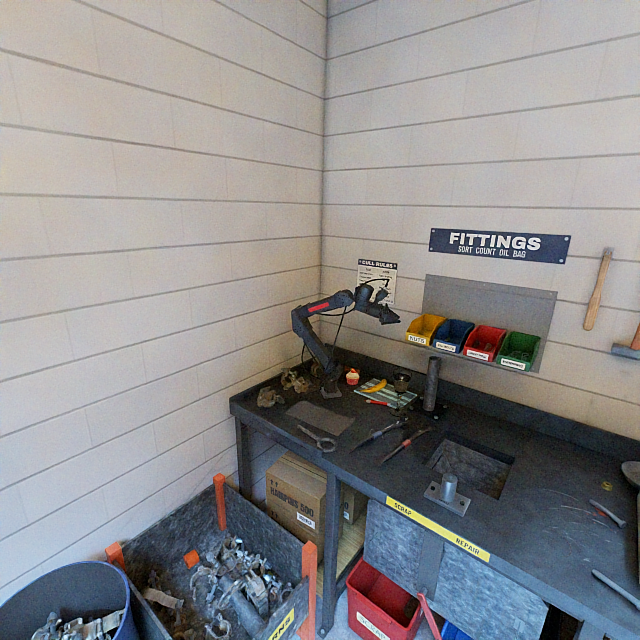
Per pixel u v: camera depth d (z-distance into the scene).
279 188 1.572
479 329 1.458
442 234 1.475
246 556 1.408
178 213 1.228
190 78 1.163
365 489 1.136
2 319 0.915
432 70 1.360
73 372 1.073
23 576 1.083
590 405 1.287
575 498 1.083
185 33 1.121
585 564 0.880
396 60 1.435
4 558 1.033
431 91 1.379
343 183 1.722
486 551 0.912
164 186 1.171
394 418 1.475
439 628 1.526
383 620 1.319
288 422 1.432
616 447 1.255
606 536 0.958
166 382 1.331
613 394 1.236
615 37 1.035
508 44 1.195
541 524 0.990
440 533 0.990
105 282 1.091
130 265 1.138
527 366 1.212
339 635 1.493
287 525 1.625
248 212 1.465
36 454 1.042
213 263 1.384
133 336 1.195
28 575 1.094
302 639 1.385
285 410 1.516
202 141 1.242
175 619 1.245
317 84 1.621
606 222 1.142
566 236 1.213
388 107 1.499
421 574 1.099
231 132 1.324
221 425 1.598
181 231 1.251
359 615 1.441
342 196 1.742
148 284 1.198
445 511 1.026
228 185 1.363
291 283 1.769
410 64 1.405
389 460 1.229
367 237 1.707
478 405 1.537
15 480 1.014
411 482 1.132
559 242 1.230
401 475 1.161
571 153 1.157
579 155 1.146
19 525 1.046
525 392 1.417
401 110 1.468
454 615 1.263
